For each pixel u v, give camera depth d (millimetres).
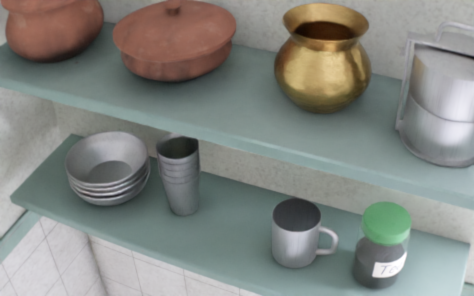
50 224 1345
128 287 1597
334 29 809
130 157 1126
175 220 1060
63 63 920
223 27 819
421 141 706
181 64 797
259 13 913
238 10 925
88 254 1541
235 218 1062
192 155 981
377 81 858
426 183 682
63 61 926
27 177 1157
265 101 820
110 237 1033
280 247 945
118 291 1638
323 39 840
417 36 680
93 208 1086
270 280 950
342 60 737
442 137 682
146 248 1009
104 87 858
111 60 921
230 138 764
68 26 868
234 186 1129
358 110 800
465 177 688
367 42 865
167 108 811
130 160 1124
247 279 953
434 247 992
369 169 704
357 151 731
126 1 1005
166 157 1036
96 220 1061
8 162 1163
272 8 898
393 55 860
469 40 691
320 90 743
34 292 1333
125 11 1019
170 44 780
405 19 815
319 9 796
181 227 1047
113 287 1636
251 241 1018
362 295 919
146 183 1139
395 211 883
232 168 1149
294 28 780
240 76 872
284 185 1119
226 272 965
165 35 789
